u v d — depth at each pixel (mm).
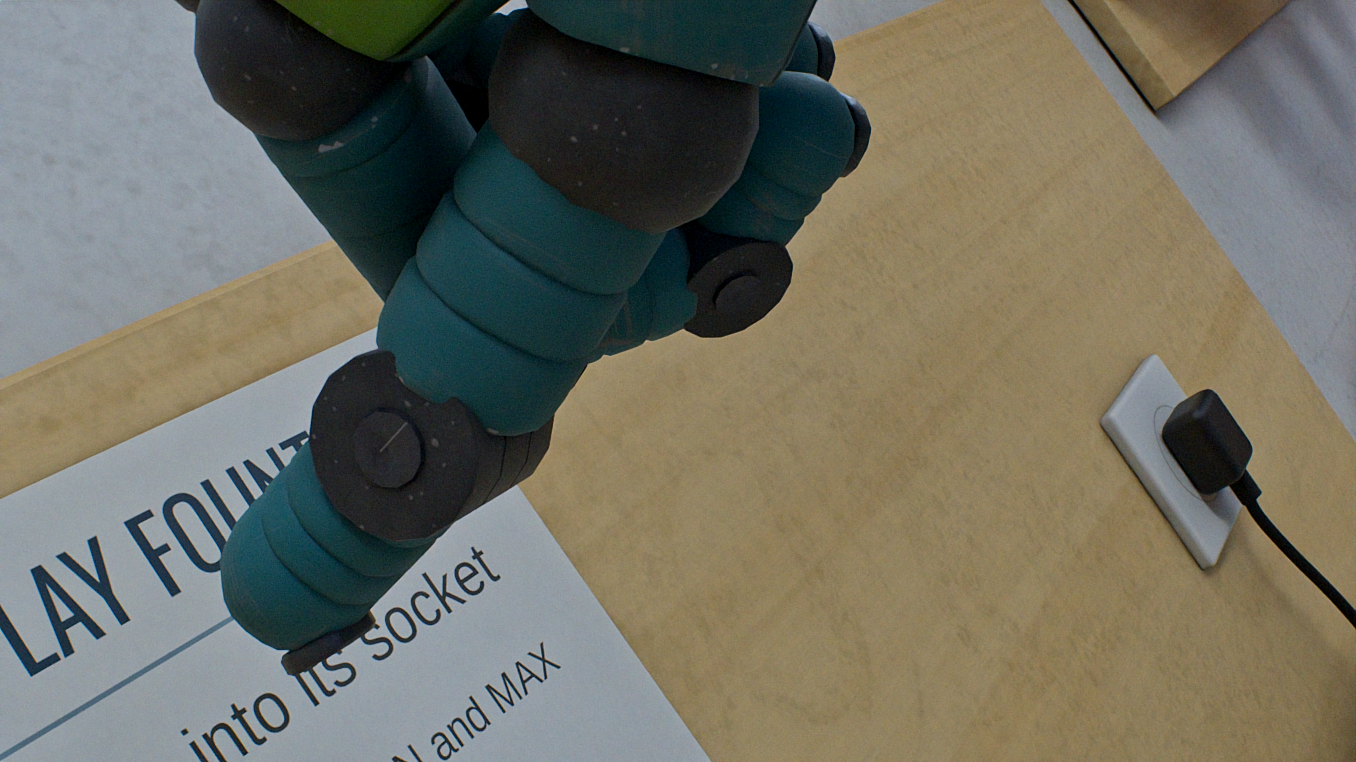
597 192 114
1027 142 743
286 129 118
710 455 459
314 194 126
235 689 314
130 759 290
